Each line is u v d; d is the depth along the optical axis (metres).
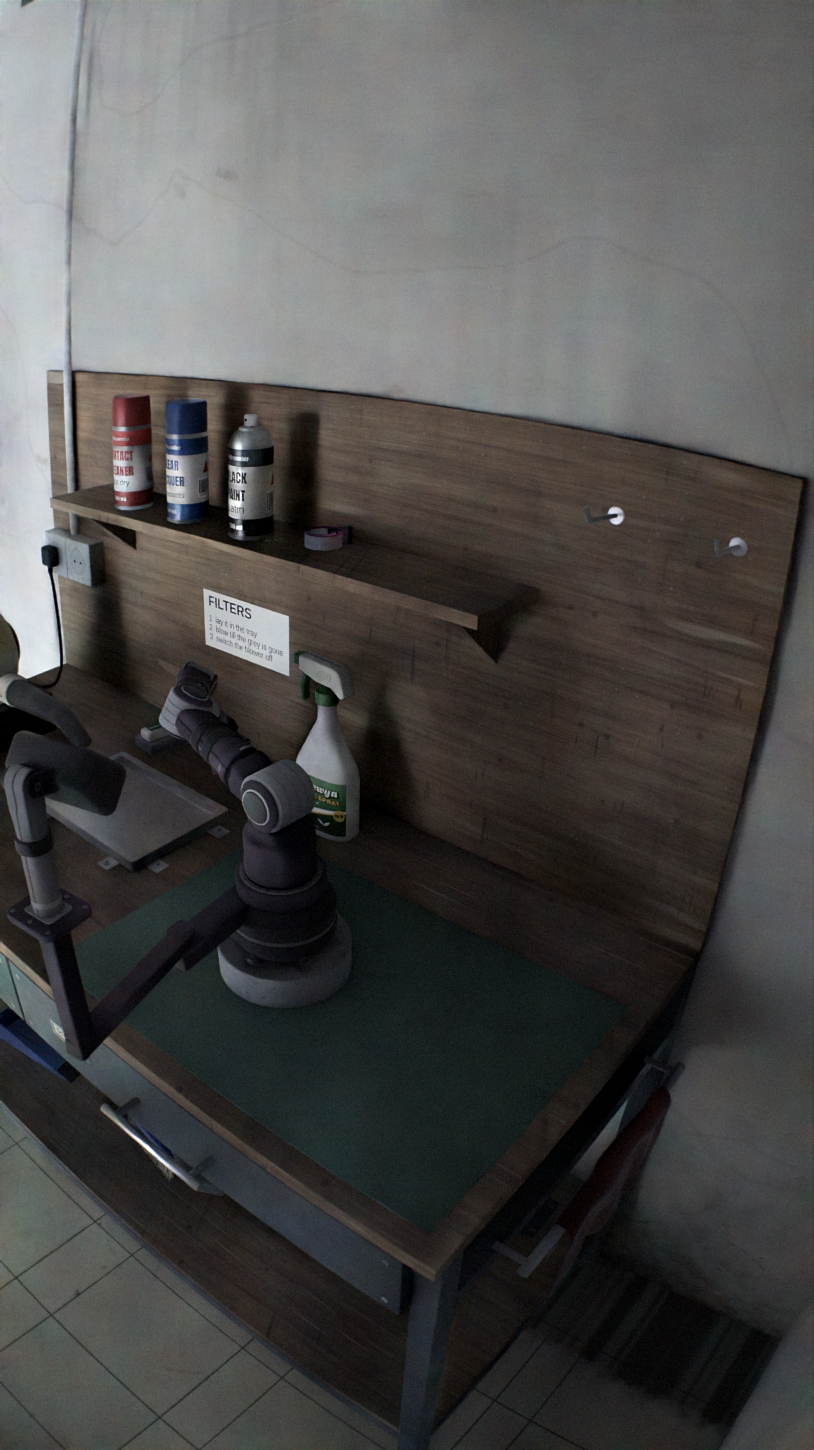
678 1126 1.394
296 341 1.313
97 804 0.747
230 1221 1.444
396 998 1.135
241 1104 0.963
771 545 0.987
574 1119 0.990
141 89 1.307
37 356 1.727
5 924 1.201
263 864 1.058
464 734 1.359
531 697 1.265
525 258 1.052
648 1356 1.414
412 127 1.063
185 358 1.466
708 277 0.929
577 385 1.079
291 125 1.169
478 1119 0.965
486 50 0.956
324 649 1.473
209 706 1.150
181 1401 1.287
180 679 1.232
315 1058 1.035
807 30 0.729
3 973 1.217
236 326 1.373
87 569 1.746
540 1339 1.459
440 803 1.436
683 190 0.901
